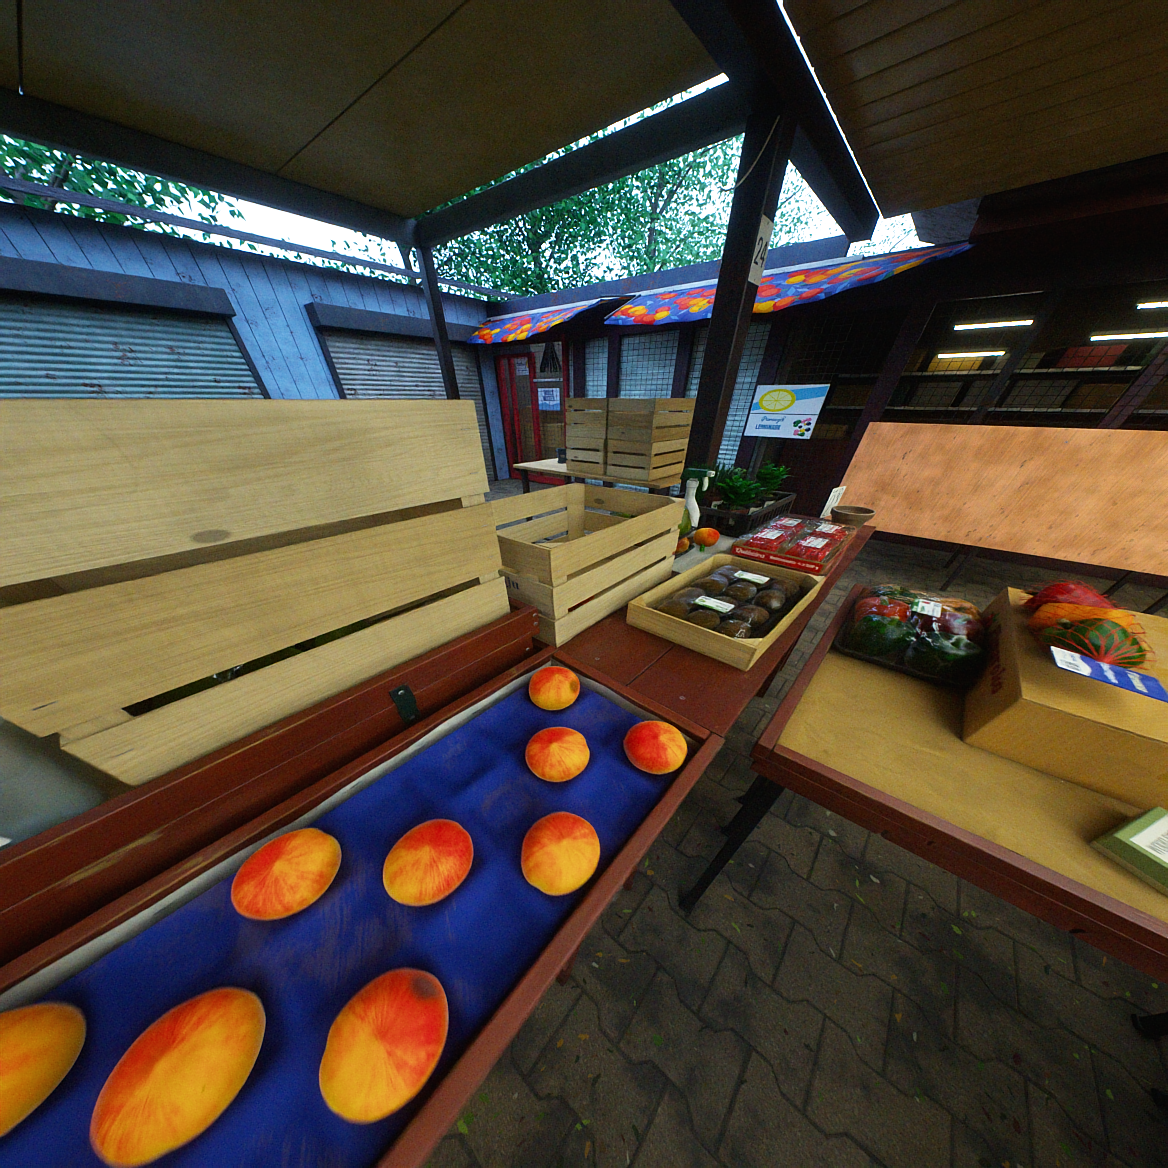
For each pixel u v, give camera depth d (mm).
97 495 221
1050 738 428
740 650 576
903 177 1421
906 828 393
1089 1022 764
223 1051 219
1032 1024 762
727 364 1305
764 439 3474
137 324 2771
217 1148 212
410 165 1356
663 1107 671
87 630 243
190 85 1011
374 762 403
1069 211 1686
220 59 933
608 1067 711
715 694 546
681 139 1096
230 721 333
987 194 1552
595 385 4205
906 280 2481
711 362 1331
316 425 284
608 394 4178
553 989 805
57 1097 224
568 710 499
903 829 395
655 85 1006
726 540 1138
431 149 1269
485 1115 663
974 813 407
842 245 2561
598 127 1163
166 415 227
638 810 393
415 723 488
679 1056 723
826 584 871
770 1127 653
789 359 3109
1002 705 452
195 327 2967
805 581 800
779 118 953
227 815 356
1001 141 1234
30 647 229
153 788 296
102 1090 206
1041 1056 725
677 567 955
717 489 1440
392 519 591
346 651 386
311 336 3507
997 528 2148
